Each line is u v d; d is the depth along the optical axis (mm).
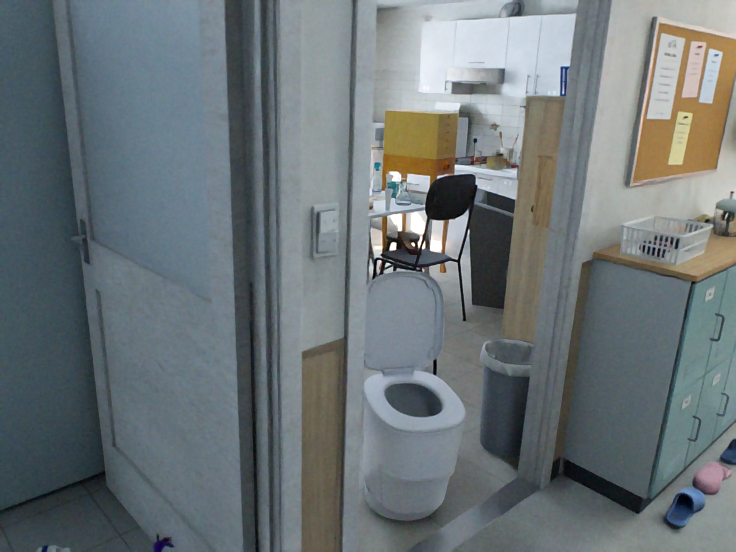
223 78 1248
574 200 2138
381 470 2162
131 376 1999
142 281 1751
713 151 2819
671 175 2565
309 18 1215
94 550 2072
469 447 2748
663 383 2183
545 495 2441
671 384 2262
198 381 1634
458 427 2071
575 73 2052
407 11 6565
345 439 1587
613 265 2242
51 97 1986
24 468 2225
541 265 2667
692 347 2189
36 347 2148
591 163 2091
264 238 1307
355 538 1719
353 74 1317
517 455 2689
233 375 1454
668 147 2476
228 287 1393
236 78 1253
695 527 2291
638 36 2116
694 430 2472
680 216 2782
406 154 4915
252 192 1329
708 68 2544
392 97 6951
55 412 2251
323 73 1270
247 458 1528
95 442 2387
